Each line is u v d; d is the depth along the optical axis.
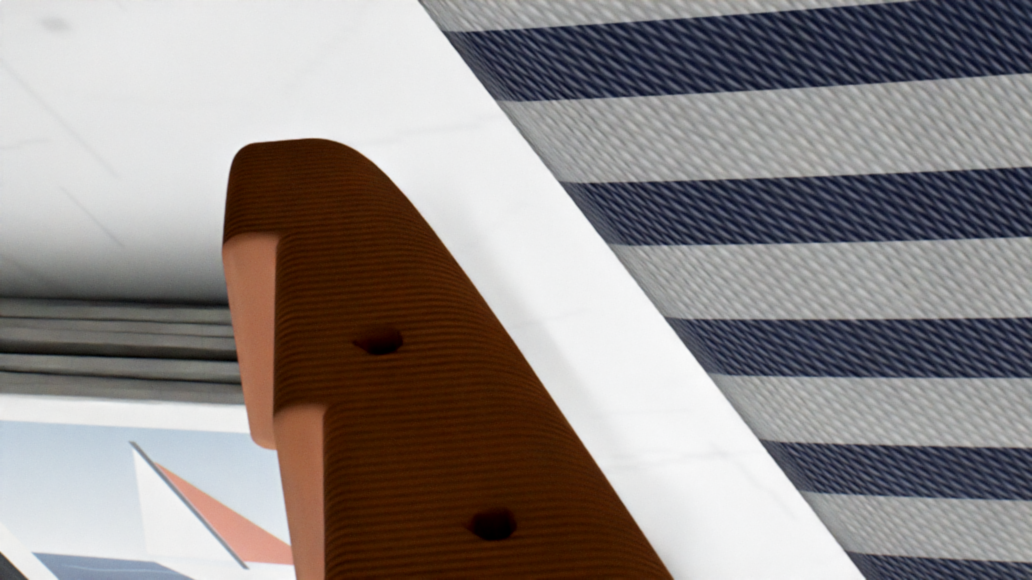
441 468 0.099
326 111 0.391
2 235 0.445
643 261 0.397
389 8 0.368
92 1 0.385
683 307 0.404
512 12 0.358
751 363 0.410
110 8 0.386
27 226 0.441
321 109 0.391
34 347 0.452
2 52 0.402
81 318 0.450
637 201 0.385
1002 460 0.411
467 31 0.364
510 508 0.097
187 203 0.422
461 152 0.390
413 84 0.380
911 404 0.406
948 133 0.352
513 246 0.406
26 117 0.415
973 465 0.415
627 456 0.446
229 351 0.435
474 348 0.104
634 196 0.384
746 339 0.405
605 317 0.414
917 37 0.338
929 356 0.394
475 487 0.098
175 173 0.416
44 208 0.435
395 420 0.101
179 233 0.429
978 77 0.341
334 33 0.376
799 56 0.348
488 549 0.096
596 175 0.383
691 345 0.412
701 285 0.397
